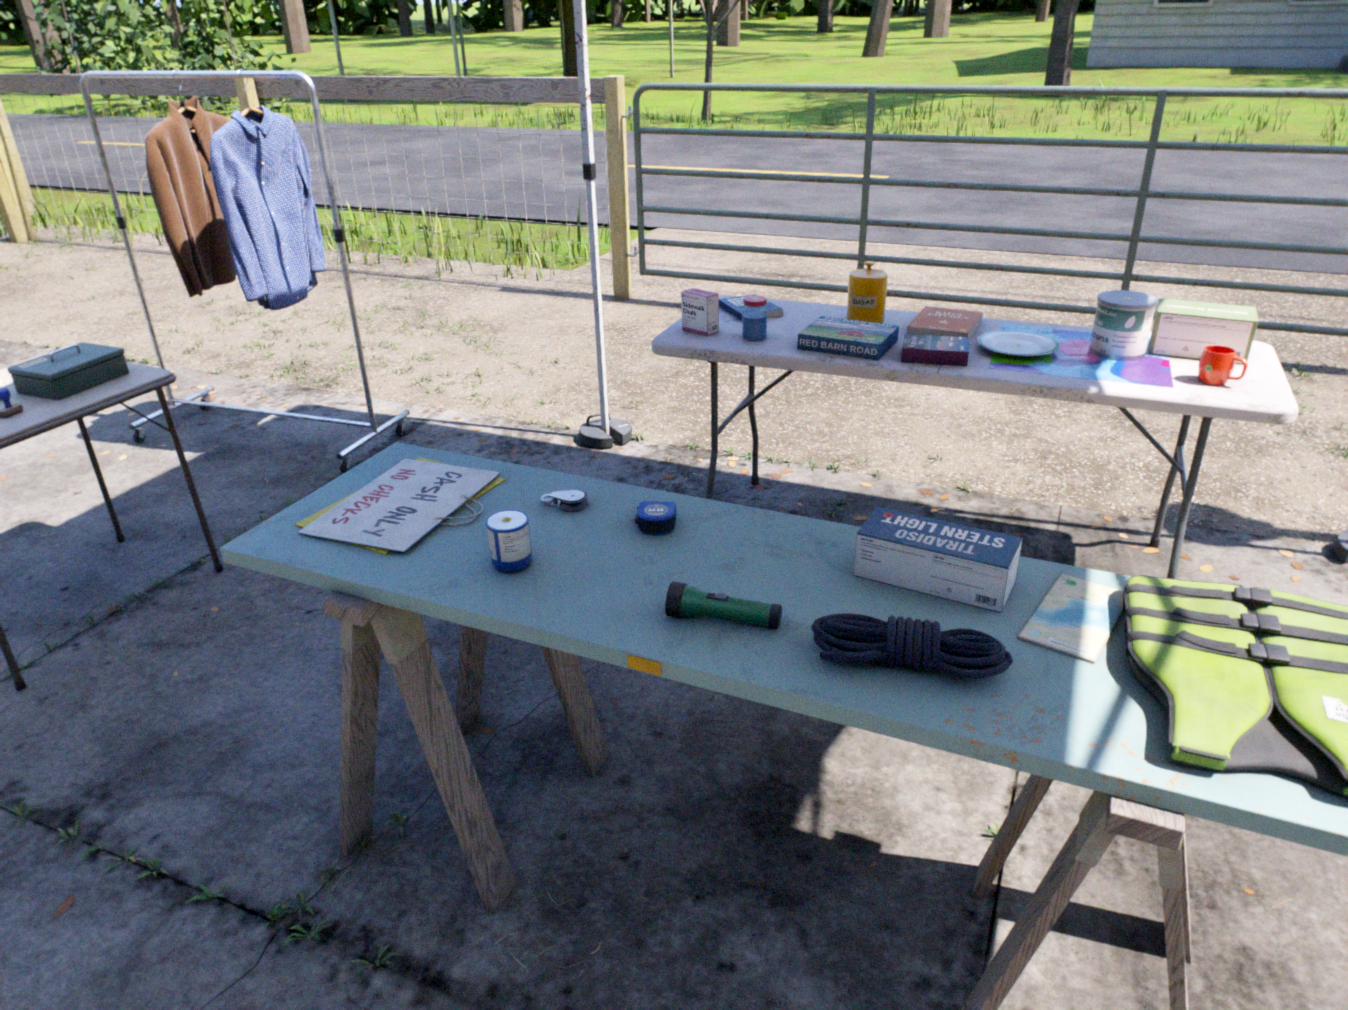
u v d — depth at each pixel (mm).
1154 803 1280
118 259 7553
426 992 1900
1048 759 1319
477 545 1871
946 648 1461
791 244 7462
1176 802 1266
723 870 2147
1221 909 2026
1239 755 1288
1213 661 1420
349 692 1940
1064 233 5036
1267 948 1942
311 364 5240
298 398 4786
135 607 3148
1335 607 1531
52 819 2331
